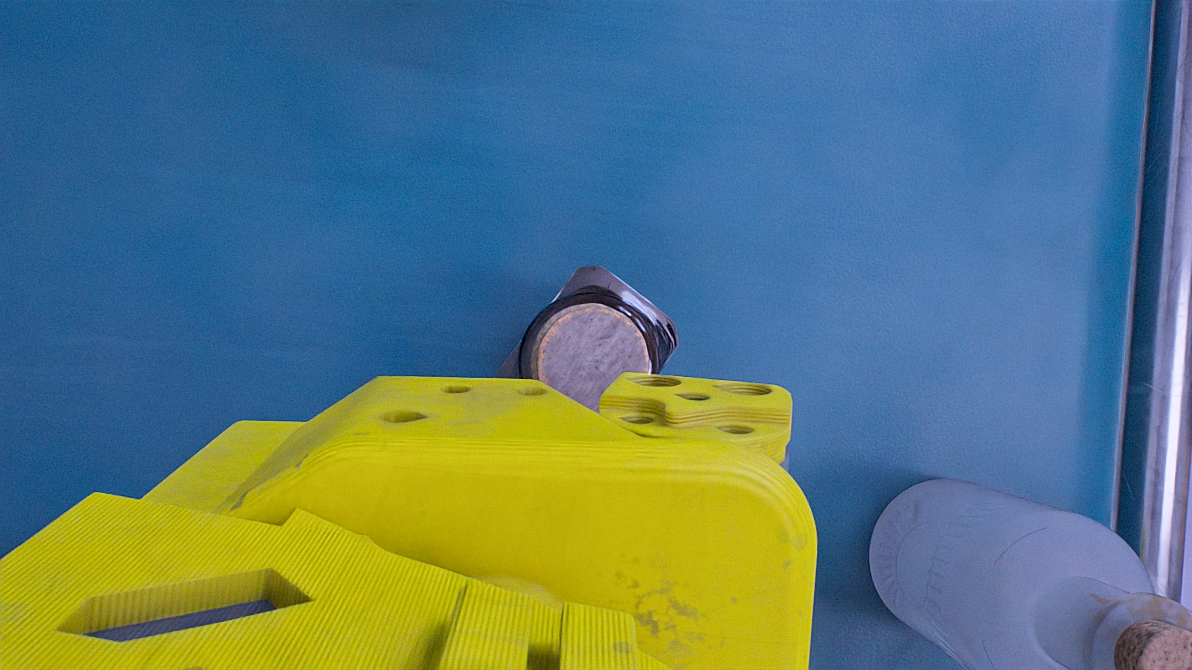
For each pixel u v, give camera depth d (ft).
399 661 0.208
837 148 0.829
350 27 0.818
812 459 0.818
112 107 0.808
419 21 0.820
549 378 0.500
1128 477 1.026
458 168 0.816
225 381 0.802
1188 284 1.014
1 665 0.183
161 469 0.798
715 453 0.276
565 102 0.822
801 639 0.285
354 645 0.211
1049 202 0.834
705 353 0.818
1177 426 1.008
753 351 0.819
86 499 0.256
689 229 0.822
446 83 0.819
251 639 0.207
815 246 0.825
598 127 0.822
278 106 0.813
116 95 0.809
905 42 0.835
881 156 0.830
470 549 0.278
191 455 0.799
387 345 0.808
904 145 0.831
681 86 0.826
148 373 0.800
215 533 0.251
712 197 0.823
